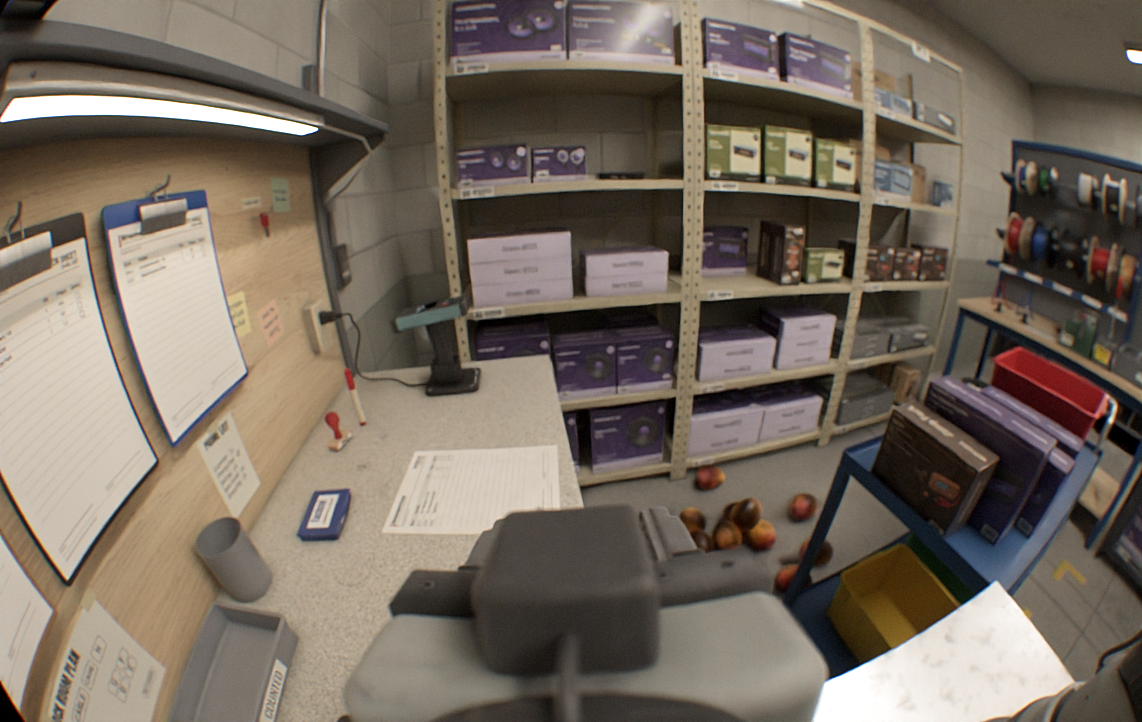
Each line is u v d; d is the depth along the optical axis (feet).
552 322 6.728
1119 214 2.651
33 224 0.356
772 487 6.101
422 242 5.831
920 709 0.782
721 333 6.263
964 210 7.564
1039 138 6.971
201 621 0.989
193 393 1.283
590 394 5.650
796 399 6.744
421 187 5.518
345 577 1.479
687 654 0.205
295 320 2.489
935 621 2.542
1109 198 2.795
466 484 2.147
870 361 6.445
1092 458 1.928
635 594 0.194
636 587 0.195
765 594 0.257
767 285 5.633
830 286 5.669
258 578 1.267
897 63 5.873
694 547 0.386
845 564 4.463
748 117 5.978
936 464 1.923
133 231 0.890
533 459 2.363
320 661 1.061
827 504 2.923
